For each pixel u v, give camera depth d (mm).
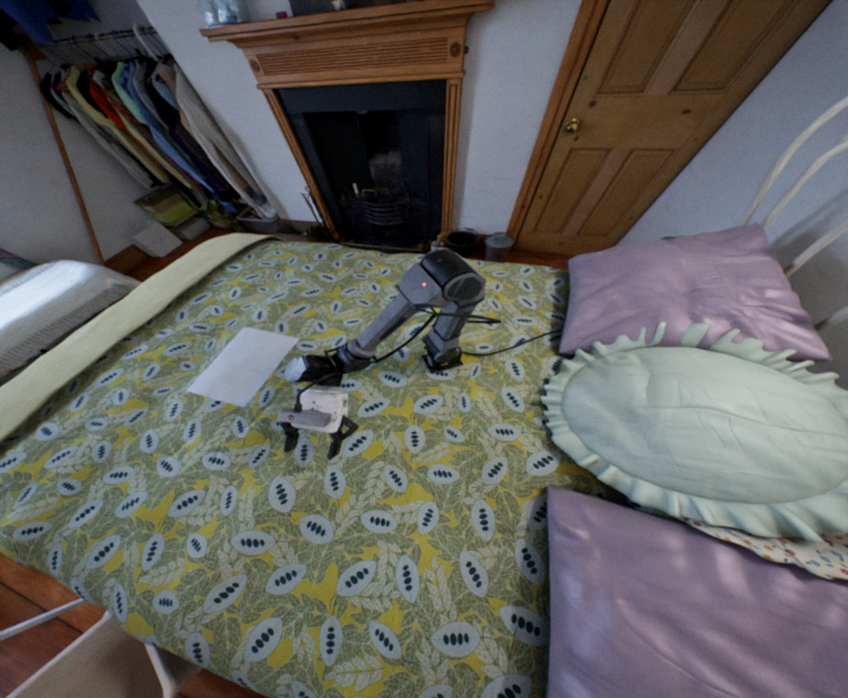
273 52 1274
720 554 356
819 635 288
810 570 311
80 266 1749
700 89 1078
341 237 2431
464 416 639
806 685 272
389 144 1840
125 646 839
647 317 602
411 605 453
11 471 664
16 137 1700
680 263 646
